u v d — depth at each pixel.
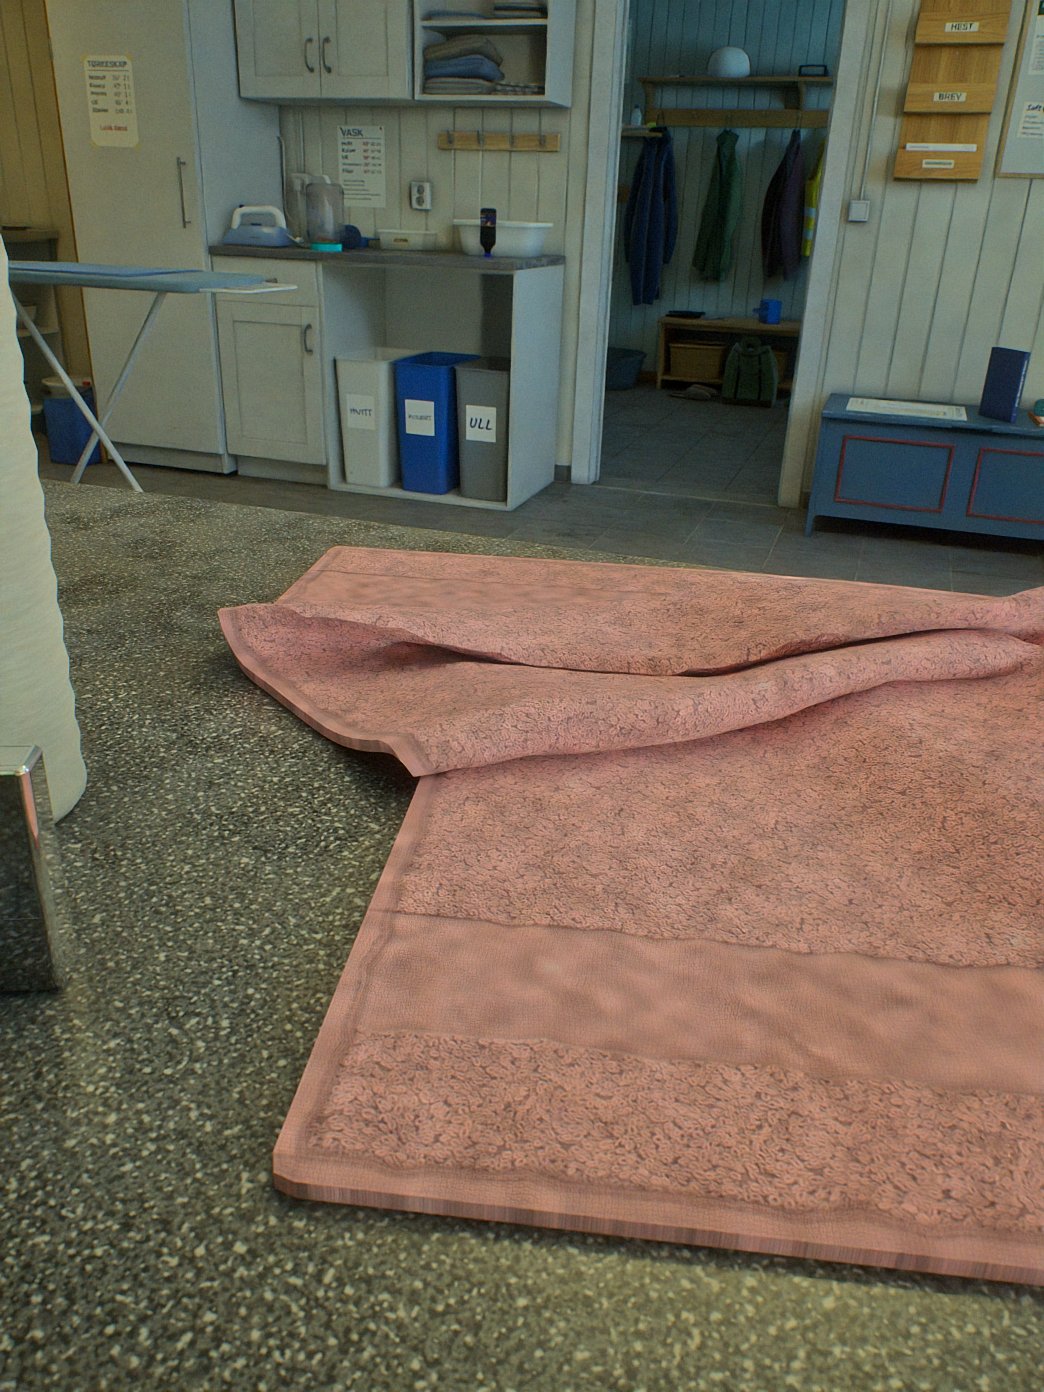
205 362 4.297
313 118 4.403
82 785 0.318
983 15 3.483
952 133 3.692
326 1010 0.241
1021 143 3.638
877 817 0.312
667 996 0.243
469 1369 0.168
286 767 0.343
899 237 3.875
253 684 0.400
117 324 4.363
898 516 3.854
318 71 4.012
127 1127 0.209
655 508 4.285
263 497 4.245
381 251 4.146
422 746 0.324
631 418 6.080
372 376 4.182
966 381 3.981
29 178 4.935
